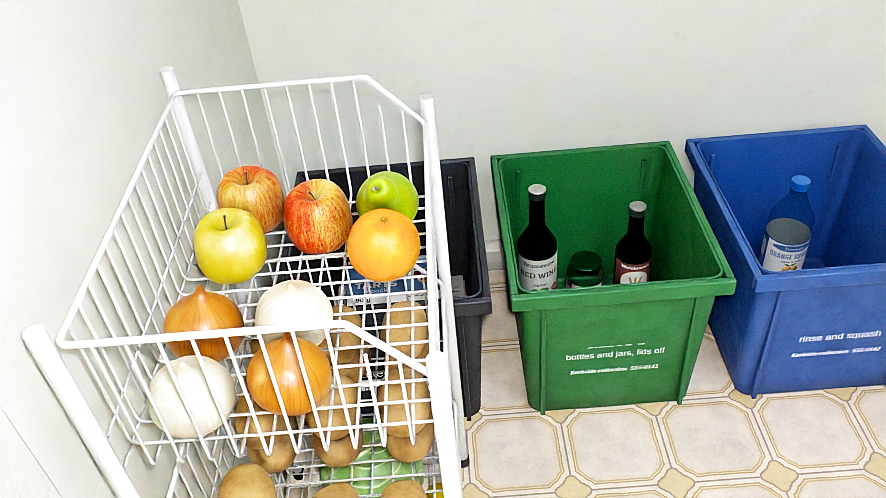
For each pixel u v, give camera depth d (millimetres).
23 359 605
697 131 1530
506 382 1475
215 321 730
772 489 1265
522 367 1500
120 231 797
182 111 894
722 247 1389
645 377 1359
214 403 669
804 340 1310
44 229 651
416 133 1509
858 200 1503
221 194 881
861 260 1501
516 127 1509
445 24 1372
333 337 989
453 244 1609
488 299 1201
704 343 1513
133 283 818
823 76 1465
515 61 1422
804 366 1357
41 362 568
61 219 681
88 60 757
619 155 1498
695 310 1243
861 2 1376
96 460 644
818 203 1579
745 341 1329
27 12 652
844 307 1259
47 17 685
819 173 1537
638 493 1277
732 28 1398
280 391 667
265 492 827
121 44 837
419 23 1369
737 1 1366
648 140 1539
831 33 1411
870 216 1464
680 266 1414
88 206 732
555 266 1503
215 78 1167
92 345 579
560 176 1521
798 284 1200
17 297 604
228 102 1225
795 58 1439
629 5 1363
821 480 1271
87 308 714
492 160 1491
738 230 1283
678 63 1437
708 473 1296
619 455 1335
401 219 805
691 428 1366
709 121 1517
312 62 1408
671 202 1452
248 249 819
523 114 1492
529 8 1360
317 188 866
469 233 1502
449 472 672
